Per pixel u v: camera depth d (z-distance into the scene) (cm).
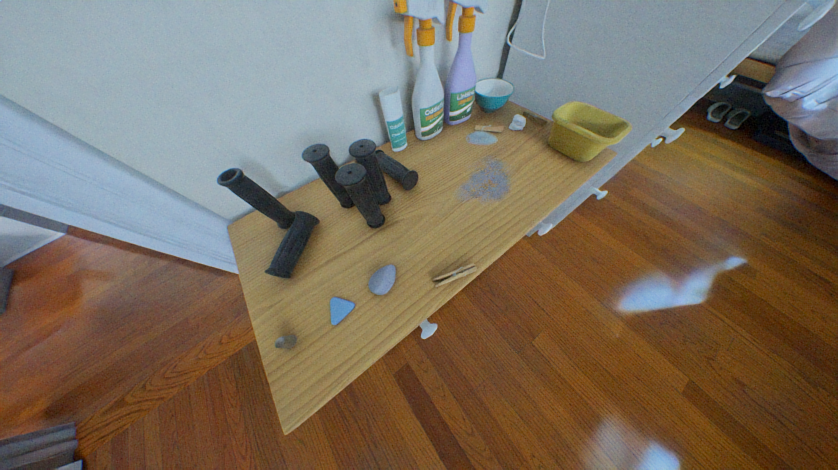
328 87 31.9
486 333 68.1
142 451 56.2
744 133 114.0
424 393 60.7
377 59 33.4
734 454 49.4
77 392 64.5
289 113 31.1
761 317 65.0
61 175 20.0
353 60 31.3
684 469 48.9
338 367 23.1
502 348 65.5
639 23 29.4
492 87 47.8
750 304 67.4
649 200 92.2
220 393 63.0
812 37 77.1
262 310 26.9
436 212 33.7
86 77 17.8
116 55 18.1
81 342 73.0
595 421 55.0
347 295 27.4
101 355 70.3
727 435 51.3
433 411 58.4
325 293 27.7
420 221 32.9
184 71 21.6
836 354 58.0
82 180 21.3
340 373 22.8
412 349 66.8
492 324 69.4
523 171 37.5
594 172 36.5
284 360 23.8
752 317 65.2
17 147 17.0
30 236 95.1
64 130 18.9
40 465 49.8
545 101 47.4
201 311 77.0
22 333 75.9
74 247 97.5
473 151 41.1
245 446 56.2
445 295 26.7
